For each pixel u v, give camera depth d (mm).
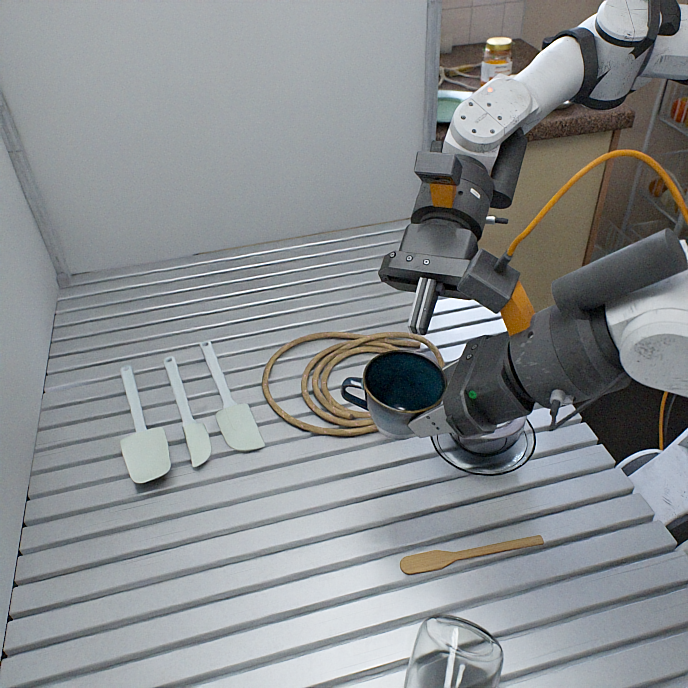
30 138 1071
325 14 1069
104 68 1035
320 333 1050
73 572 760
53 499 827
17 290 961
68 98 1048
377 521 782
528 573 721
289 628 684
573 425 887
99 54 1021
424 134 1236
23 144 1074
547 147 1508
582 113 1469
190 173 1174
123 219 1196
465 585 713
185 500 817
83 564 755
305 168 1224
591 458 841
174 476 847
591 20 857
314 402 942
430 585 714
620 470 825
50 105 1048
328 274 1200
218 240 1271
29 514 811
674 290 487
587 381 532
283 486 827
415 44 1135
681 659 644
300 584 722
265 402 953
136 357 1046
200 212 1225
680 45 846
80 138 1090
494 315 1083
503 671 642
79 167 1119
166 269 1239
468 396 598
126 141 1112
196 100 1100
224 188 1208
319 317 1099
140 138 1115
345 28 1090
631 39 812
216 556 754
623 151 502
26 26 975
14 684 653
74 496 830
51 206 1148
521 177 1543
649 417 1976
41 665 666
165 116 1103
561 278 531
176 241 1249
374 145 1232
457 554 737
